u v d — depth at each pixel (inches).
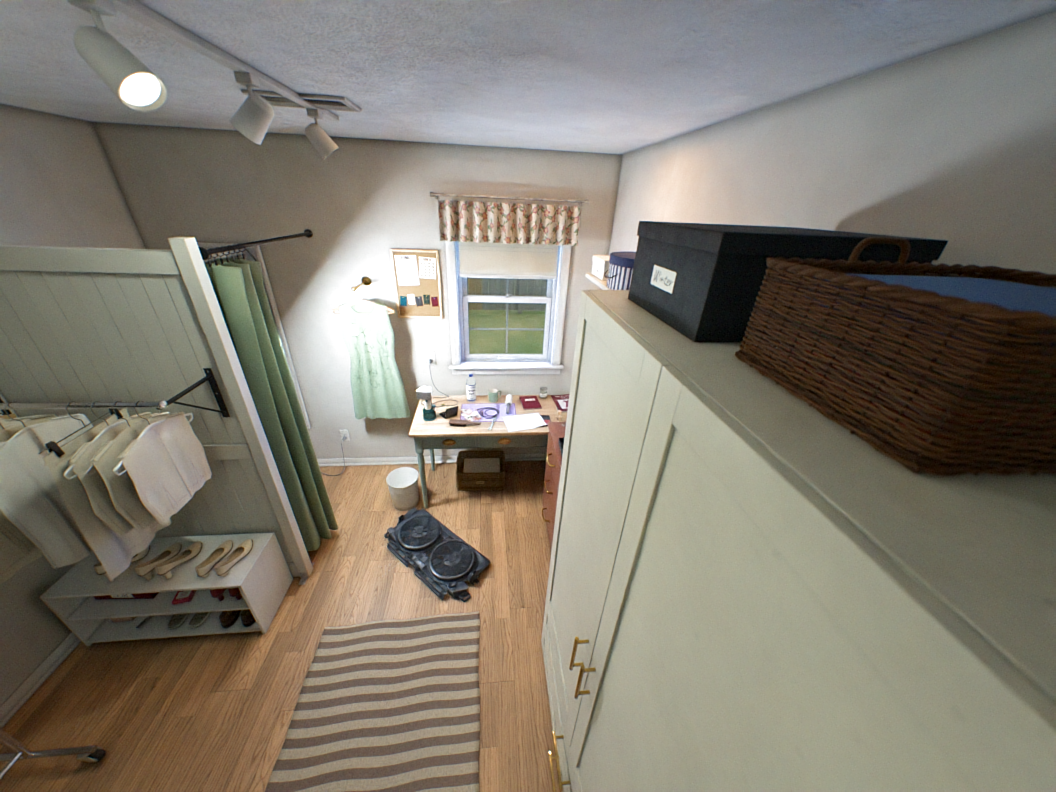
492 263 105.41
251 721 67.96
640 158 84.49
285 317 106.99
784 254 25.30
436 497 120.72
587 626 42.38
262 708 69.73
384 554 100.74
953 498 13.43
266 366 74.76
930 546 11.41
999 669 8.41
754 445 16.09
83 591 70.97
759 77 36.64
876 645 10.83
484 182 95.49
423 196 95.70
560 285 109.75
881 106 33.15
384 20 28.36
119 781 60.45
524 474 132.72
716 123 56.73
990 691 8.37
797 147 42.08
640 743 28.53
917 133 30.41
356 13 27.46
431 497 120.63
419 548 99.54
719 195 56.14
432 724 68.52
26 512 55.02
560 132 69.72
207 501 80.42
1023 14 23.55
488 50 33.12
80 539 62.33
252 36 32.46
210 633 79.61
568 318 115.33
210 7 27.58
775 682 15.04
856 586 11.40
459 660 78.11
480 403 117.70
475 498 121.05
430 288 106.55
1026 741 7.82
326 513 100.16
